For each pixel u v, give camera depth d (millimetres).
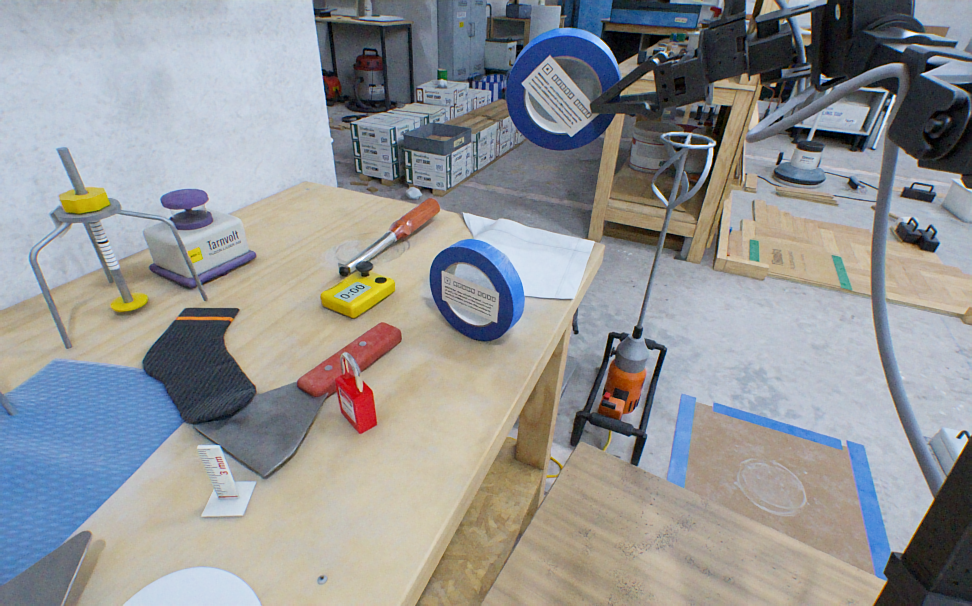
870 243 2779
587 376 1770
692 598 443
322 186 1007
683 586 452
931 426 1627
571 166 3805
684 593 447
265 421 461
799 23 6150
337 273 717
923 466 260
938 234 2961
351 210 910
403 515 399
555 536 488
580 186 3435
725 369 1832
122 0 650
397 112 3466
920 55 253
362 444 458
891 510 1354
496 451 488
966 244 2854
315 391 488
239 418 463
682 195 1225
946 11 5833
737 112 2129
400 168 3302
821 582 460
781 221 2998
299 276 706
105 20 638
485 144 3514
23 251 622
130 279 682
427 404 504
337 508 402
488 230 829
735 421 1608
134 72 686
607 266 2470
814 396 1727
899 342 2019
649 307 2168
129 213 559
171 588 343
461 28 5098
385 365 552
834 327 2092
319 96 1014
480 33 5503
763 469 1450
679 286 2331
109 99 666
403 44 5124
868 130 4375
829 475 1441
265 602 340
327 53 5534
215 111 812
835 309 2213
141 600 336
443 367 553
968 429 1622
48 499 397
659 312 2137
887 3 334
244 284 682
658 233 2694
